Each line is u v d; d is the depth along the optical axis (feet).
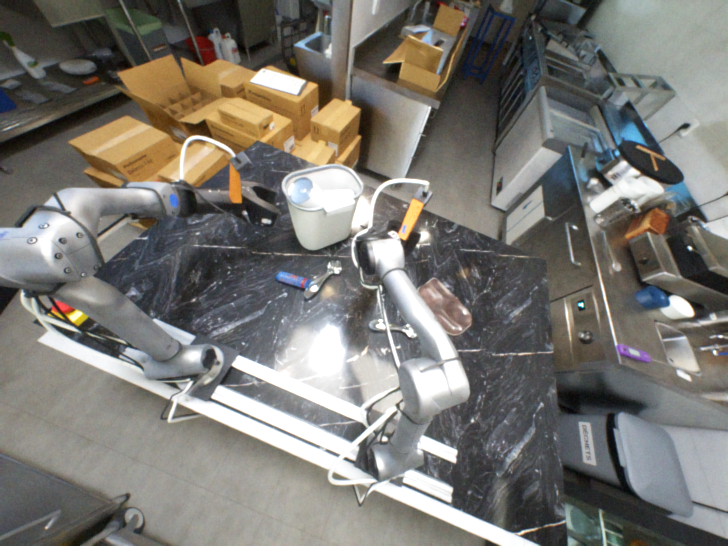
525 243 5.624
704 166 4.654
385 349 2.480
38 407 3.645
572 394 4.072
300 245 2.912
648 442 3.293
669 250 3.450
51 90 6.046
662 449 3.283
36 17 5.116
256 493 3.646
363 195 3.573
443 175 8.788
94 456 3.504
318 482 3.851
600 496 2.606
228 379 2.078
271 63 10.466
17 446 3.403
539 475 2.178
